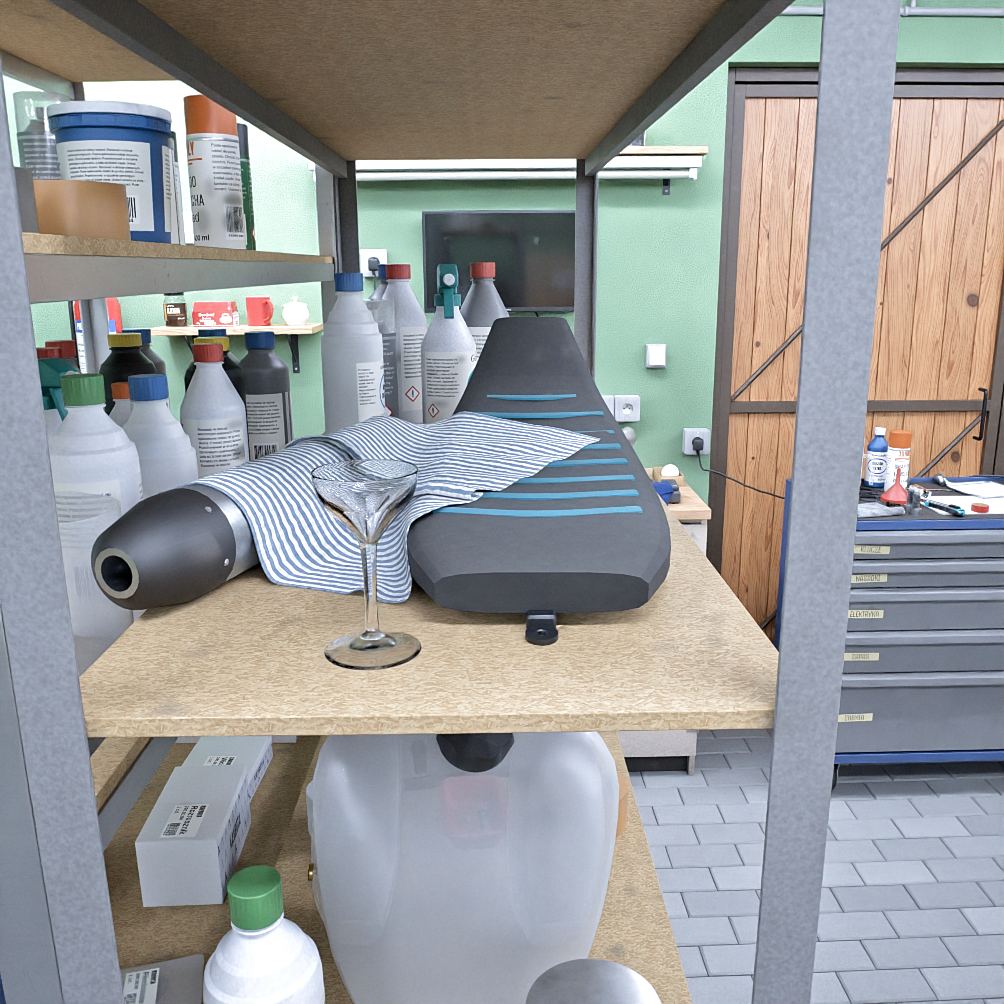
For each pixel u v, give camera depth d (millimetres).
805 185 3165
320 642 598
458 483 816
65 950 526
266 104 982
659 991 849
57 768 497
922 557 2607
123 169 833
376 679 544
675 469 3009
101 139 820
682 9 653
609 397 3164
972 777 2923
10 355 442
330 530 777
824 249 436
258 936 625
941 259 3233
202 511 654
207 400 1174
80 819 505
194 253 820
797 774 504
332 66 828
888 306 3271
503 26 697
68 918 521
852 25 411
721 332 3244
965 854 2536
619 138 1150
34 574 470
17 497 460
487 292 1379
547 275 3041
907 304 3270
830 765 503
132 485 857
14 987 532
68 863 512
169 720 499
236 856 1100
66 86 1482
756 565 3504
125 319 3125
